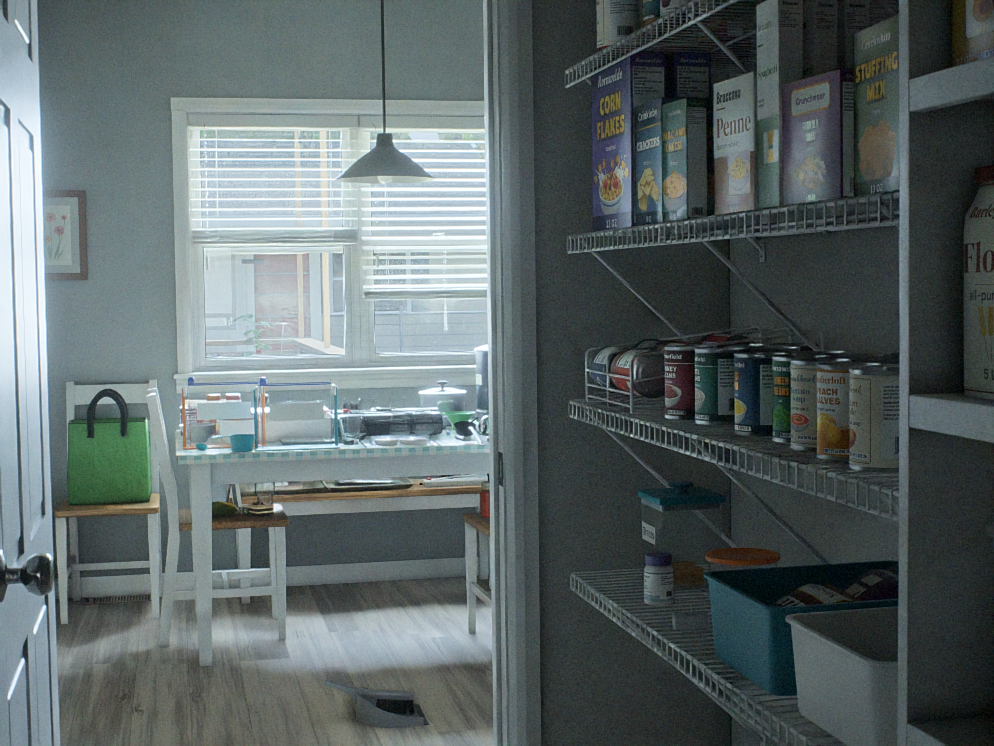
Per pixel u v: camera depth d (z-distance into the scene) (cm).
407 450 509.5
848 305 233.3
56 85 607.0
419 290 646.8
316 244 642.3
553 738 279.7
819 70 180.4
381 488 612.0
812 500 248.5
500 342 274.1
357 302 646.7
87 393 611.6
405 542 649.8
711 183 214.0
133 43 612.9
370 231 650.3
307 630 555.0
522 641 275.5
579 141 274.6
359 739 419.6
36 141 245.1
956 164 138.1
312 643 534.5
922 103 134.1
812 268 246.1
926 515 139.3
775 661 183.4
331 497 605.3
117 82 612.4
